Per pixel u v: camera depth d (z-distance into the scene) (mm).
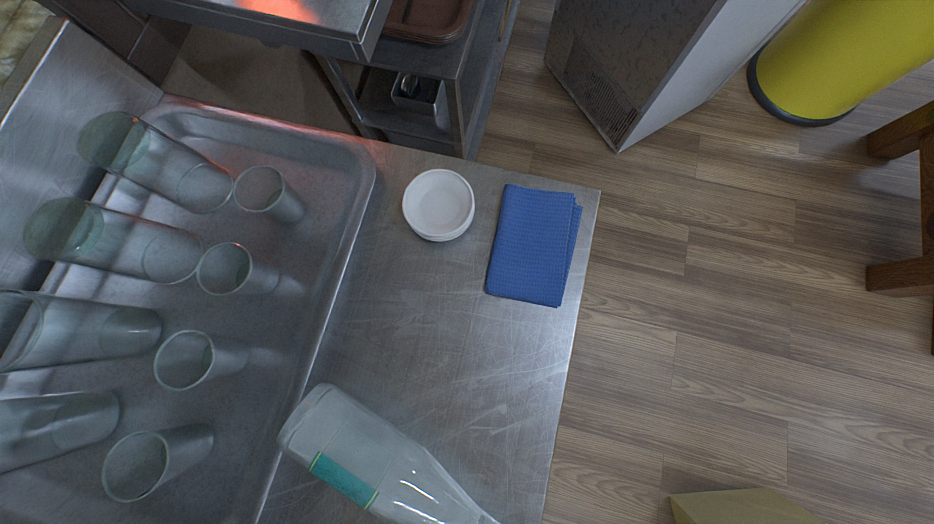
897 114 1376
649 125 1232
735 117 1381
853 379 1156
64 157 363
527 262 377
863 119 1373
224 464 340
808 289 1223
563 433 1122
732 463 1100
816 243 1261
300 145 405
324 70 763
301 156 413
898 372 1161
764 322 1198
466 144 1070
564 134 1369
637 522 1065
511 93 1414
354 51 383
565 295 377
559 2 1166
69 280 367
